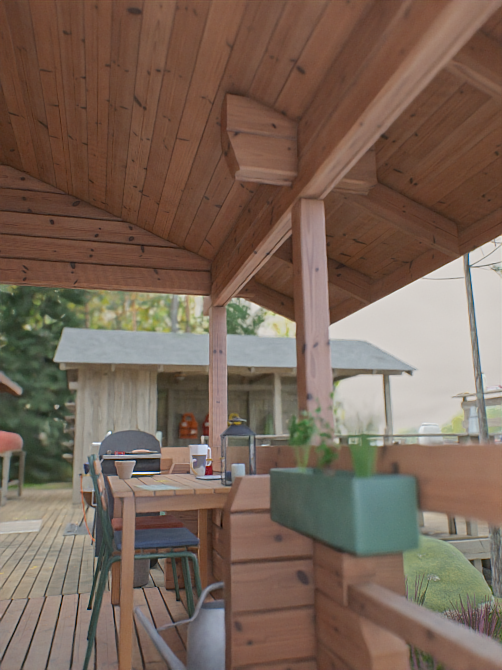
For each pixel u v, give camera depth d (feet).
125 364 31.359
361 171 7.604
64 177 11.670
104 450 13.793
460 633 4.061
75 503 29.199
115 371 31.097
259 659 5.967
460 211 9.120
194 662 6.404
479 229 9.157
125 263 12.428
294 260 7.357
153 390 31.500
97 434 30.161
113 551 7.562
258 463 8.608
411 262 11.140
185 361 31.389
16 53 8.299
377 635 5.109
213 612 6.540
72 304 55.598
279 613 6.121
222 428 12.263
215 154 8.863
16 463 49.551
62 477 48.717
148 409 31.179
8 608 10.218
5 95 9.508
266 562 6.202
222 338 12.680
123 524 7.241
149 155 9.634
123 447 13.932
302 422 5.935
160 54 7.205
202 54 6.934
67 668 7.363
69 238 12.228
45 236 12.091
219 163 9.060
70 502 30.309
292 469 6.260
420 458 4.317
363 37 5.574
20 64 8.520
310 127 6.942
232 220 10.729
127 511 7.285
